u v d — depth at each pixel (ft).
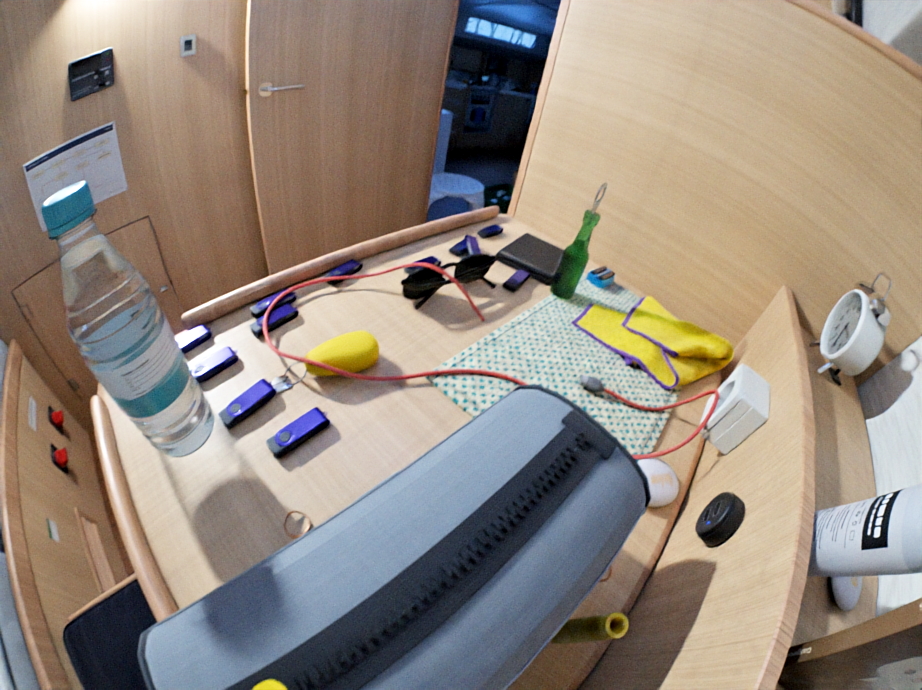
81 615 0.954
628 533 0.470
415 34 3.036
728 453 0.854
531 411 0.558
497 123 14.100
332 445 0.883
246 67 2.196
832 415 0.769
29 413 1.766
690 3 0.794
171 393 0.637
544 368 1.188
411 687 0.270
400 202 4.760
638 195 1.533
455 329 1.273
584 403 1.106
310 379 1.017
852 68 0.427
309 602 0.315
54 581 1.093
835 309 0.933
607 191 1.639
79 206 0.331
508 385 1.109
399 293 1.371
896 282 0.699
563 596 0.374
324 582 0.335
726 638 0.337
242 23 1.980
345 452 0.877
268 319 1.114
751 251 1.248
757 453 0.679
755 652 0.258
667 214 1.475
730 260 1.345
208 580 0.582
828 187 0.828
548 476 0.457
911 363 0.663
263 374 0.997
